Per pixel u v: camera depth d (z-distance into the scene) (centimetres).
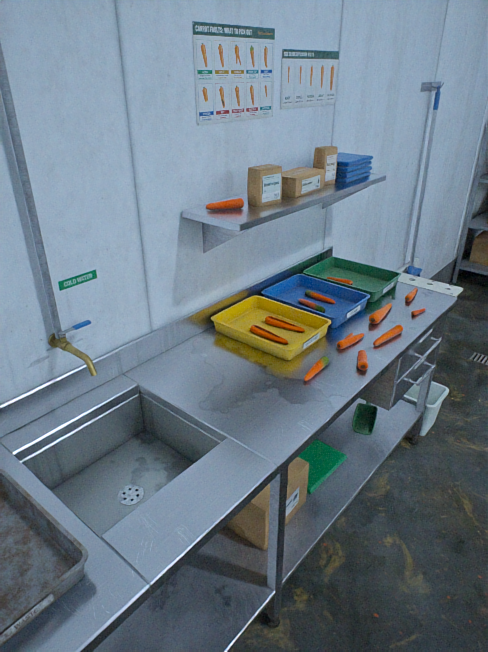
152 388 159.2
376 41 229.3
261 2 165.6
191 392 157.1
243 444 135.3
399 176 296.9
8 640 88.6
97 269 148.0
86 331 152.0
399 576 193.6
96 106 131.3
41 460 140.6
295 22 181.9
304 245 236.5
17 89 114.8
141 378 164.4
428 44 271.7
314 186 188.9
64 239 136.3
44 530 109.2
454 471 243.8
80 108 128.1
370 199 276.2
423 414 253.0
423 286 232.6
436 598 185.5
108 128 136.1
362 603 183.9
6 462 129.4
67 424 143.8
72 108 126.4
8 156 117.9
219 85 162.4
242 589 165.7
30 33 113.2
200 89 156.7
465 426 274.4
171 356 176.9
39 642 88.7
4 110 114.0
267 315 205.1
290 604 183.7
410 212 328.8
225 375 165.8
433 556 201.4
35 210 123.2
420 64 271.8
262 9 167.0
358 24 213.7
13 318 131.9
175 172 159.8
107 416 155.4
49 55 117.9
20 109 116.7
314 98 205.3
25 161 117.7
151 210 157.0
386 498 228.7
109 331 159.2
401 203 312.2
